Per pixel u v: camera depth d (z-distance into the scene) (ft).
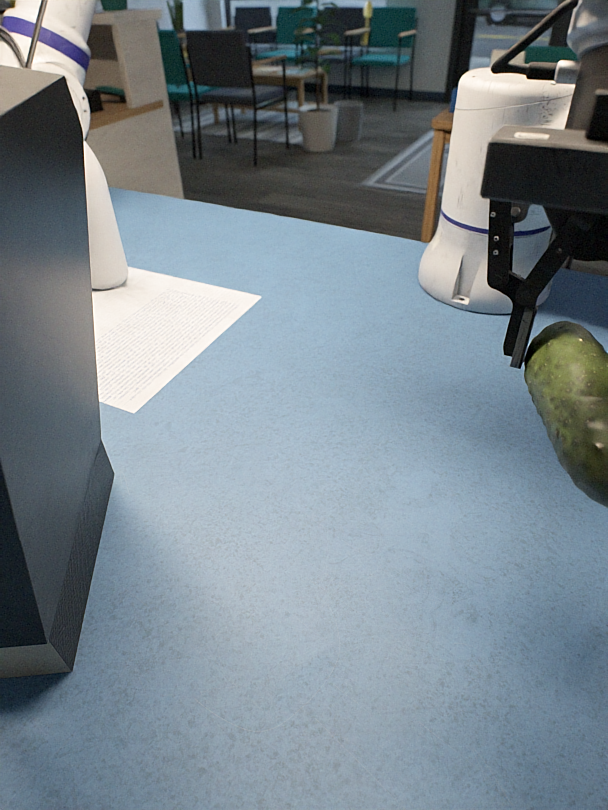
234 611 1.353
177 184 7.781
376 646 1.275
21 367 0.830
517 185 0.746
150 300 2.617
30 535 0.947
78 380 1.246
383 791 1.045
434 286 2.536
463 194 2.263
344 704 1.175
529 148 0.711
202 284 2.735
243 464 1.750
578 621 1.309
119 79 7.146
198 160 13.512
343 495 1.641
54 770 1.081
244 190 11.597
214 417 1.934
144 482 1.698
